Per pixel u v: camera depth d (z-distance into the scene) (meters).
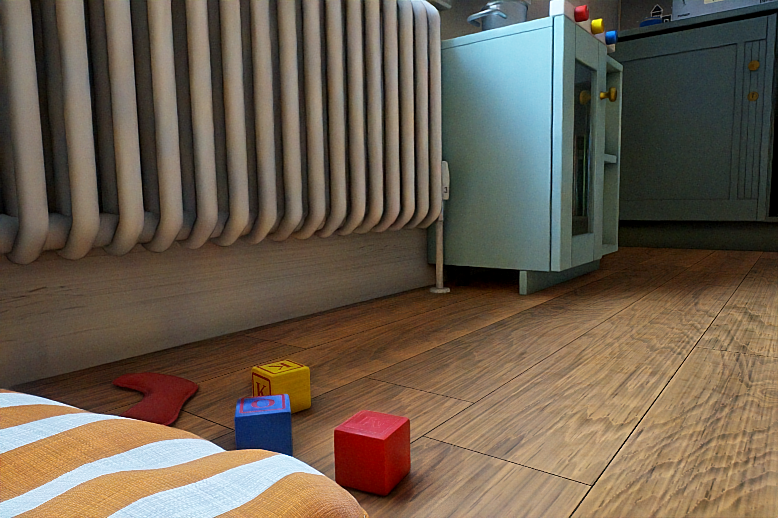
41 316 0.601
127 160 0.559
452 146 1.143
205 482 0.196
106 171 0.580
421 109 0.982
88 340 0.642
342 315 0.915
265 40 0.690
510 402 0.510
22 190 0.489
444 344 0.720
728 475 0.371
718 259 1.619
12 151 0.487
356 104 0.838
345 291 1.001
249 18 0.711
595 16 2.114
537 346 0.702
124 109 0.554
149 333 0.702
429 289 1.166
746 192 1.763
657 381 0.561
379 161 0.886
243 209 0.676
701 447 0.412
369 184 0.894
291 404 0.488
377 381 0.577
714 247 1.907
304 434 0.448
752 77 1.724
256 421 0.390
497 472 0.380
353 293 1.019
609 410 0.487
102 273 0.651
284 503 0.195
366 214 0.905
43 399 0.269
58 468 0.198
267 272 0.852
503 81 1.061
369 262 1.052
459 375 0.592
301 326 0.839
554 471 0.380
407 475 0.378
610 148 1.391
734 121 1.760
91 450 0.212
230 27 0.650
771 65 1.688
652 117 1.908
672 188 1.891
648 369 0.601
